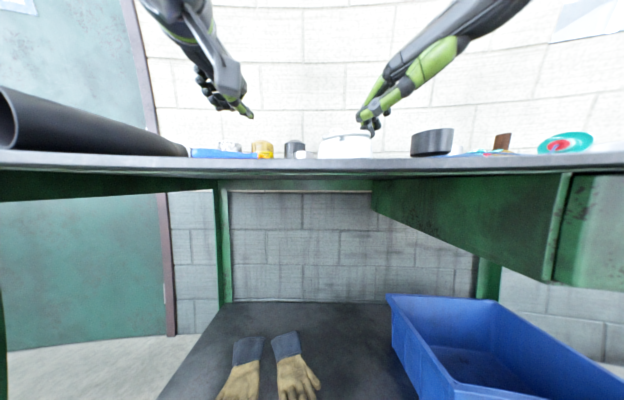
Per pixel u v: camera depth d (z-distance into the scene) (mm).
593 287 221
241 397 533
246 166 178
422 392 528
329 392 548
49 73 821
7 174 292
